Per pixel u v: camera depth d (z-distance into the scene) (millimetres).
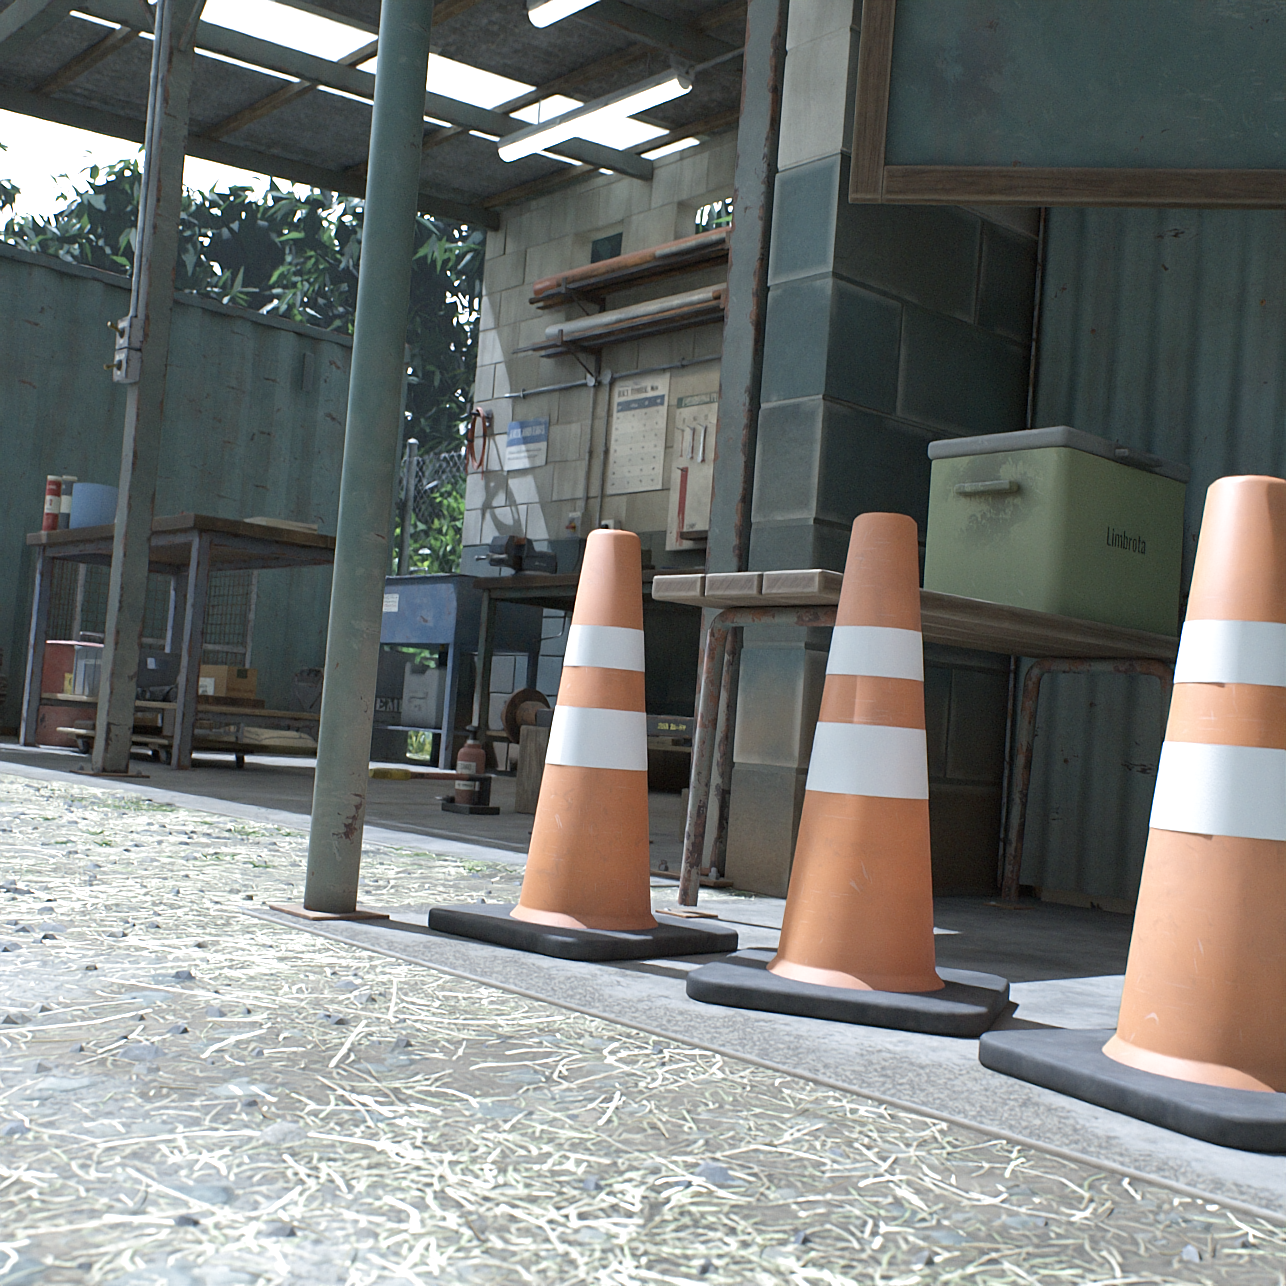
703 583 1933
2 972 1299
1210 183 2284
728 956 1515
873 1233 772
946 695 2676
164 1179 773
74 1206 724
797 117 2568
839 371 2485
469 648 7688
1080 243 2746
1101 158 2338
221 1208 735
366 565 1770
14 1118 864
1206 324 2537
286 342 8615
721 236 6775
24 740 6218
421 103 1819
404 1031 1174
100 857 2265
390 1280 657
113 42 6270
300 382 8711
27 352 7685
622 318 7309
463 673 8356
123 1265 654
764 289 2610
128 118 7119
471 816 3823
